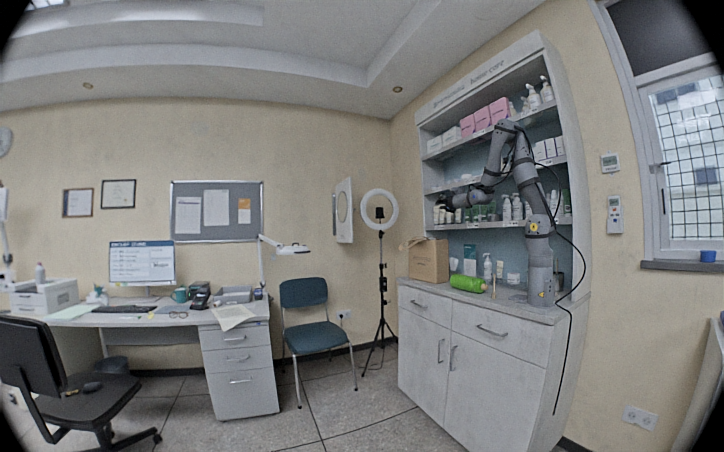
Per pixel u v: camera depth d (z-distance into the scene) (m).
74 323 0.803
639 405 0.517
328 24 1.331
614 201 0.700
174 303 1.381
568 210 0.788
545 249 0.686
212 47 1.348
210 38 1.284
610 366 0.677
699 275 0.398
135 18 0.917
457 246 1.607
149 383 1.382
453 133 1.381
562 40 0.796
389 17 1.277
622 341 0.649
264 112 1.945
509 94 1.103
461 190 1.159
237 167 1.855
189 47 1.278
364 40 1.503
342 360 2.071
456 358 1.034
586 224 0.773
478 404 0.877
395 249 2.440
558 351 0.656
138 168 1.508
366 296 2.313
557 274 0.875
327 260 2.162
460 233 1.578
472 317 0.959
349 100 2.055
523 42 0.800
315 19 1.277
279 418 1.268
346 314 2.210
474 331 0.944
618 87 0.622
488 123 1.125
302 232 2.075
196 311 1.260
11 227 0.956
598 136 0.748
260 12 1.266
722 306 0.306
